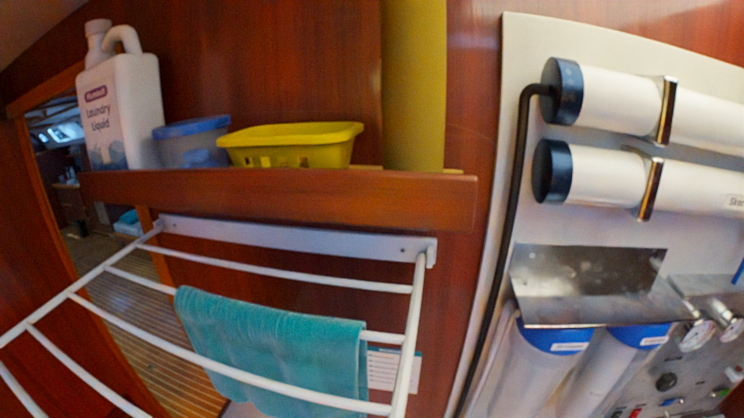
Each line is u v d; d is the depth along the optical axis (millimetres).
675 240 327
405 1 216
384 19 235
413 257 432
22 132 598
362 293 492
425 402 595
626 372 403
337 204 262
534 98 310
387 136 277
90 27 277
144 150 346
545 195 288
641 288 324
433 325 493
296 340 287
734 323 275
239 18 348
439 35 233
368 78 356
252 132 364
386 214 257
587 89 232
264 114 401
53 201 3584
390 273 465
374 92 362
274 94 386
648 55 249
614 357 331
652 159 237
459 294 457
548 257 381
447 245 427
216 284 568
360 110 375
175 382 1620
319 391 323
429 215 250
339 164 308
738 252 299
